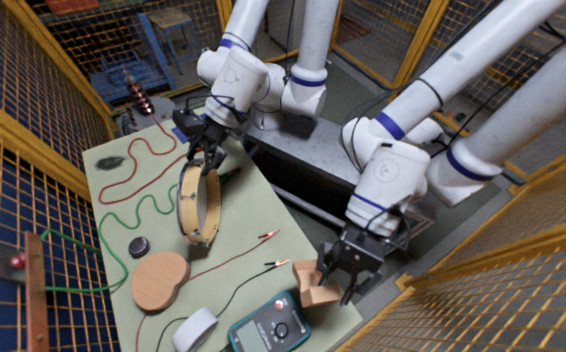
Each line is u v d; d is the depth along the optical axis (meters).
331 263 0.484
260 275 0.715
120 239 0.771
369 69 2.424
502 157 0.659
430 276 1.132
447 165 0.765
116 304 0.667
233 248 0.759
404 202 0.414
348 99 2.331
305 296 0.493
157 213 0.824
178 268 0.668
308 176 1.814
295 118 1.299
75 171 0.976
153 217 0.816
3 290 0.583
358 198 0.439
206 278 0.708
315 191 1.740
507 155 0.651
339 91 2.401
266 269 0.725
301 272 0.580
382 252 0.372
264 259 0.741
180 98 2.264
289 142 1.200
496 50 0.468
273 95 0.652
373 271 0.365
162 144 1.001
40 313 0.473
